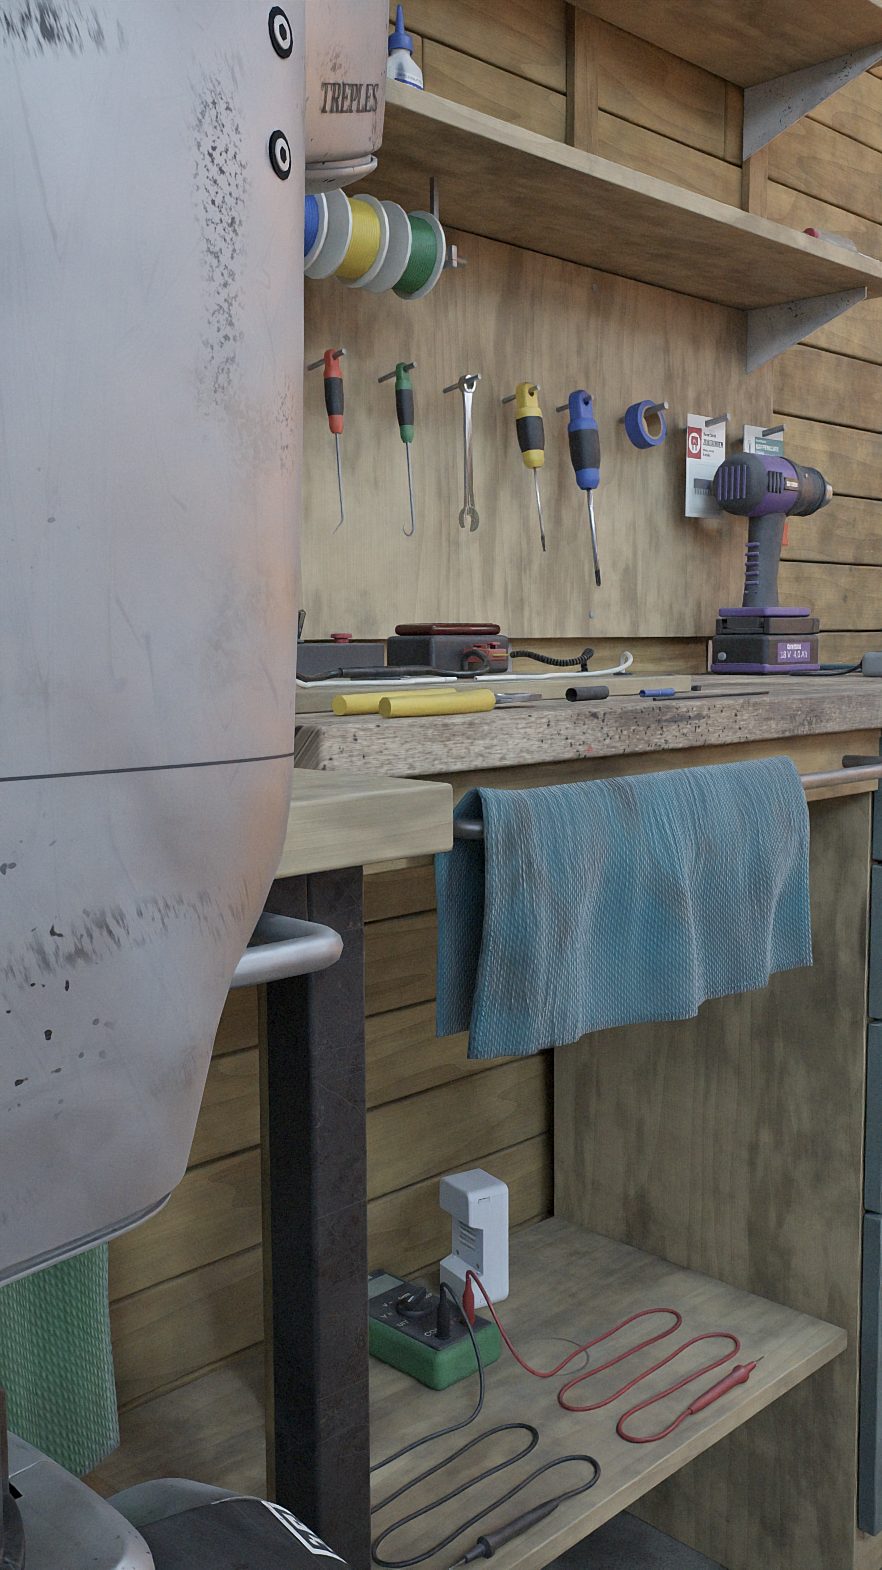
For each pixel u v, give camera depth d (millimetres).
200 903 254
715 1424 1147
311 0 291
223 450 247
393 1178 1415
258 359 252
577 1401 1179
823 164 1844
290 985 646
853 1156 1279
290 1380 670
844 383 1925
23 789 224
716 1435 1150
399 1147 1417
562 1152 1536
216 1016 264
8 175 209
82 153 218
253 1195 1287
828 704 1098
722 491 1571
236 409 248
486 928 768
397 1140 1415
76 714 229
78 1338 454
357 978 655
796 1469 1352
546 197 1260
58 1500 296
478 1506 1039
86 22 216
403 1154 1422
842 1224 1293
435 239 1156
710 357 1657
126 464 230
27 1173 235
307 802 575
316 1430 659
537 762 858
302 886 627
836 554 1943
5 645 218
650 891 860
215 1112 1251
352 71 318
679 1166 1422
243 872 263
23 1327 440
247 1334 1295
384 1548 993
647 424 1542
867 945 1254
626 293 1538
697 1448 1131
